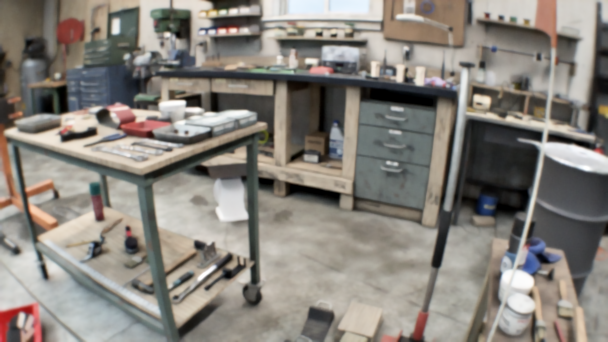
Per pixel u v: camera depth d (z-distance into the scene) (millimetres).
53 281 1571
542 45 2266
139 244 1570
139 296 1223
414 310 1590
